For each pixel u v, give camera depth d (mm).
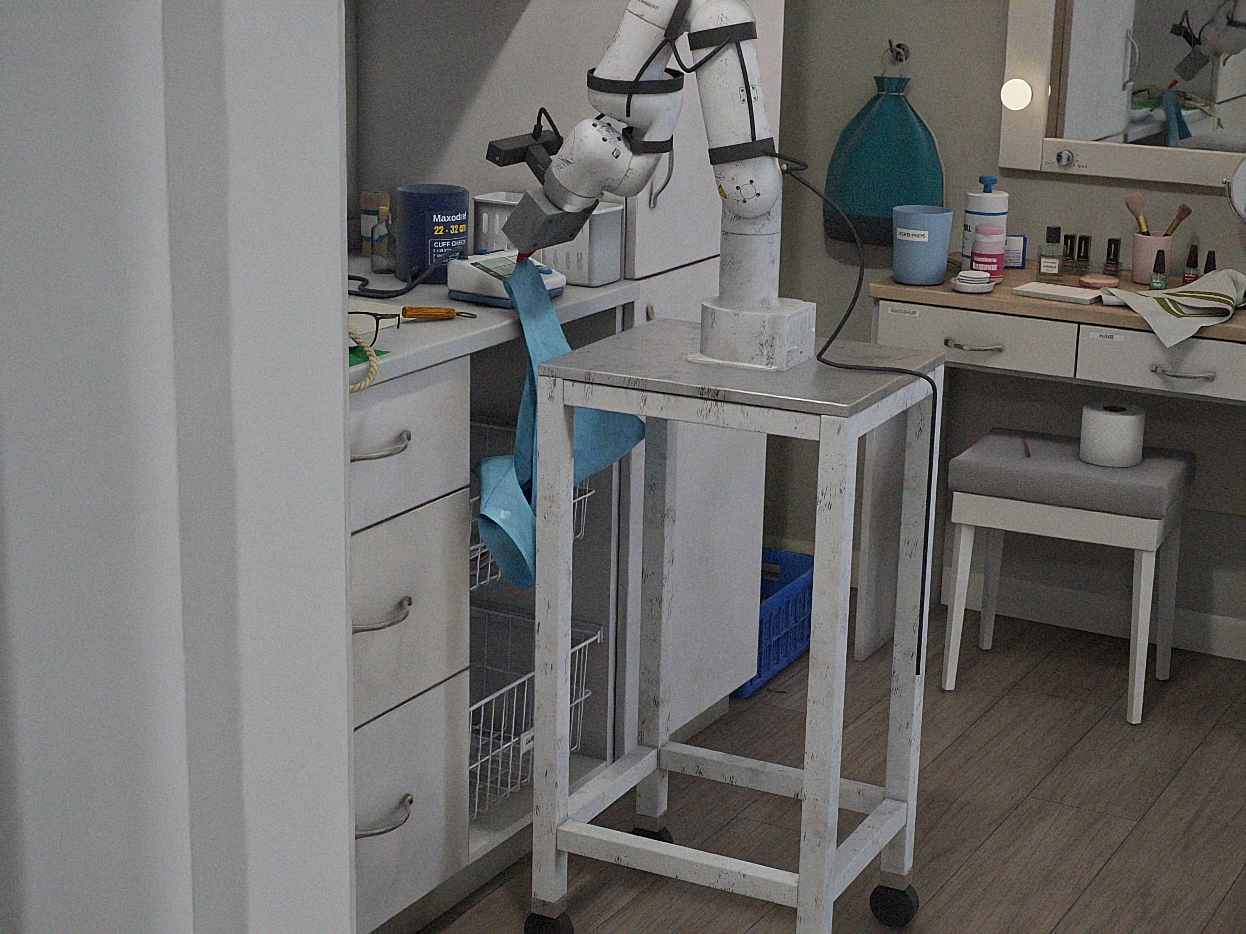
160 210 243
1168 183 4179
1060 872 3362
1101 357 3854
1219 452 4214
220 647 284
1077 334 3870
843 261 4556
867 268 4532
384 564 2810
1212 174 4097
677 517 3549
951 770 3742
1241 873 3372
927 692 4101
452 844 3070
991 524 3984
